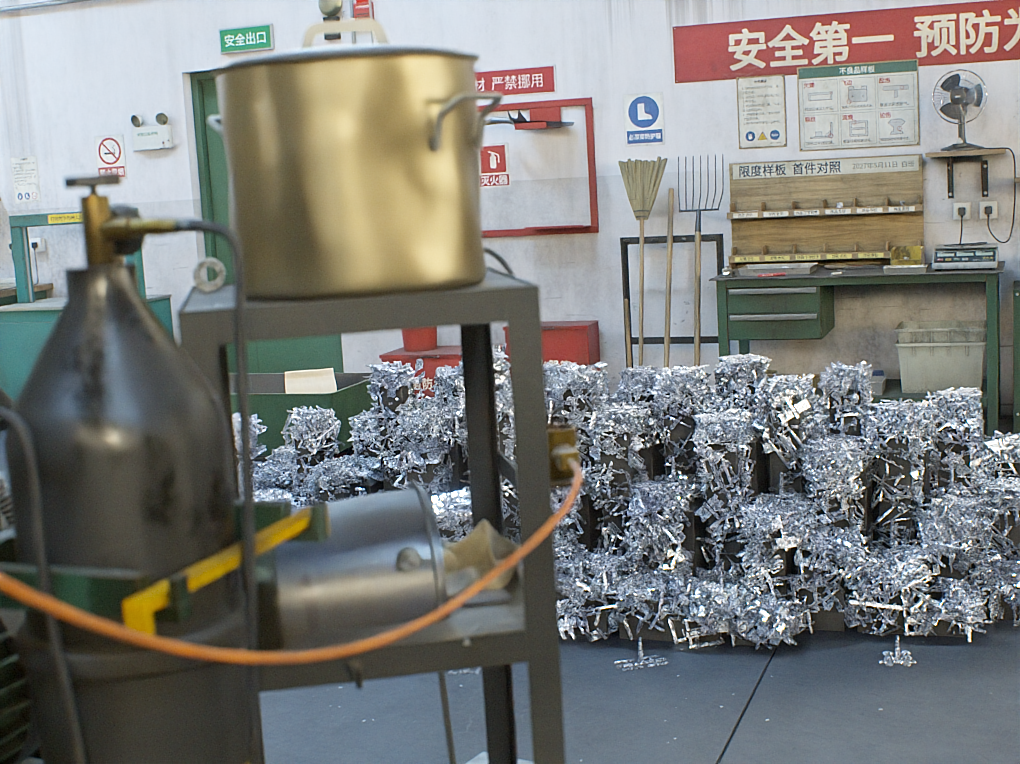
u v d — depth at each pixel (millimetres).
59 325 1381
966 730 3442
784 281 7008
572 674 4000
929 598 4121
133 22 8712
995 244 6900
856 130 7365
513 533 4707
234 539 1444
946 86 7038
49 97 9007
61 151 9042
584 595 4274
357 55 1580
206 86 8770
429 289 1657
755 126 7537
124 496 1334
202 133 8792
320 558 1771
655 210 7801
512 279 1791
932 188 7288
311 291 1629
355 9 8155
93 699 1362
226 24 8499
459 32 8013
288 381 6078
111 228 1382
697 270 7492
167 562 1359
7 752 1783
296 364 8872
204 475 1385
